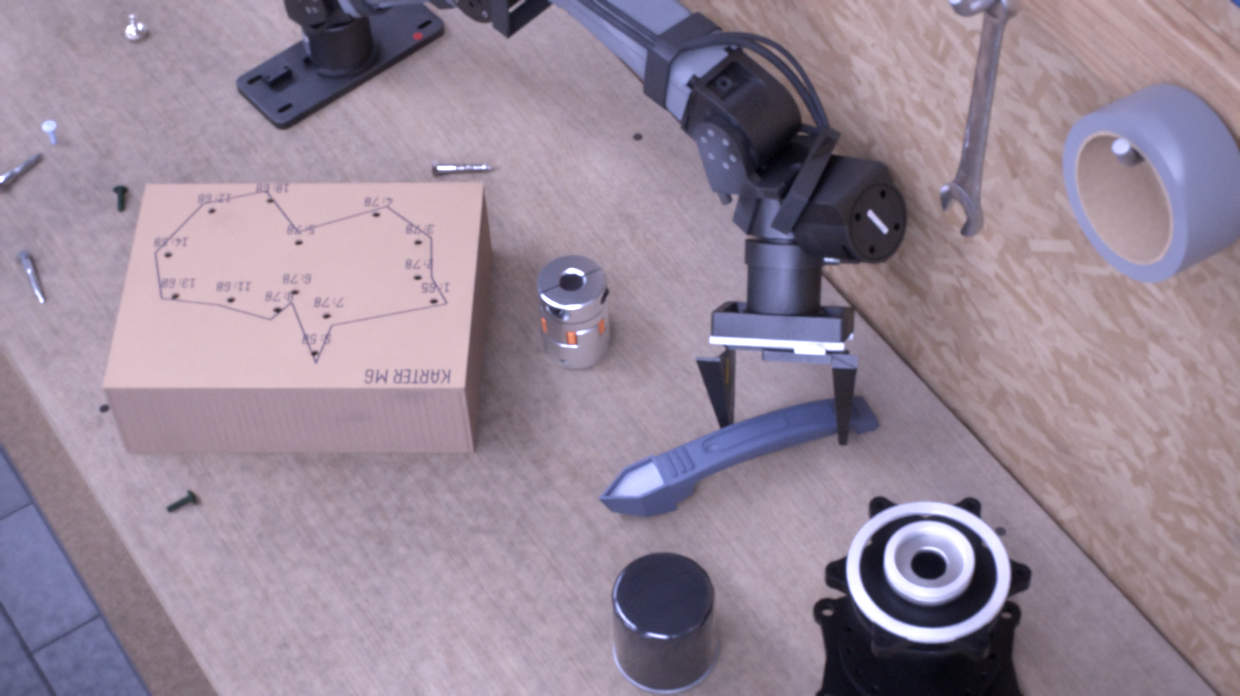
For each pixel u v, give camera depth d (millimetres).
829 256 1689
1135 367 1578
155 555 1796
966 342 1780
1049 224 1589
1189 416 1546
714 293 1928
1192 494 1590
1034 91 1527
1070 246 1579
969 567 1574
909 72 1662
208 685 2559
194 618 1759
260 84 2091
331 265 1857
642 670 1678
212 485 1834
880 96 1717
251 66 2121
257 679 1723
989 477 1801
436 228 1875
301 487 1828
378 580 1771
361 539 1795
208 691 2554
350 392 1784
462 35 2132
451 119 2067
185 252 1873
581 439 1843
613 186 2007
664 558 1679
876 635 1563
